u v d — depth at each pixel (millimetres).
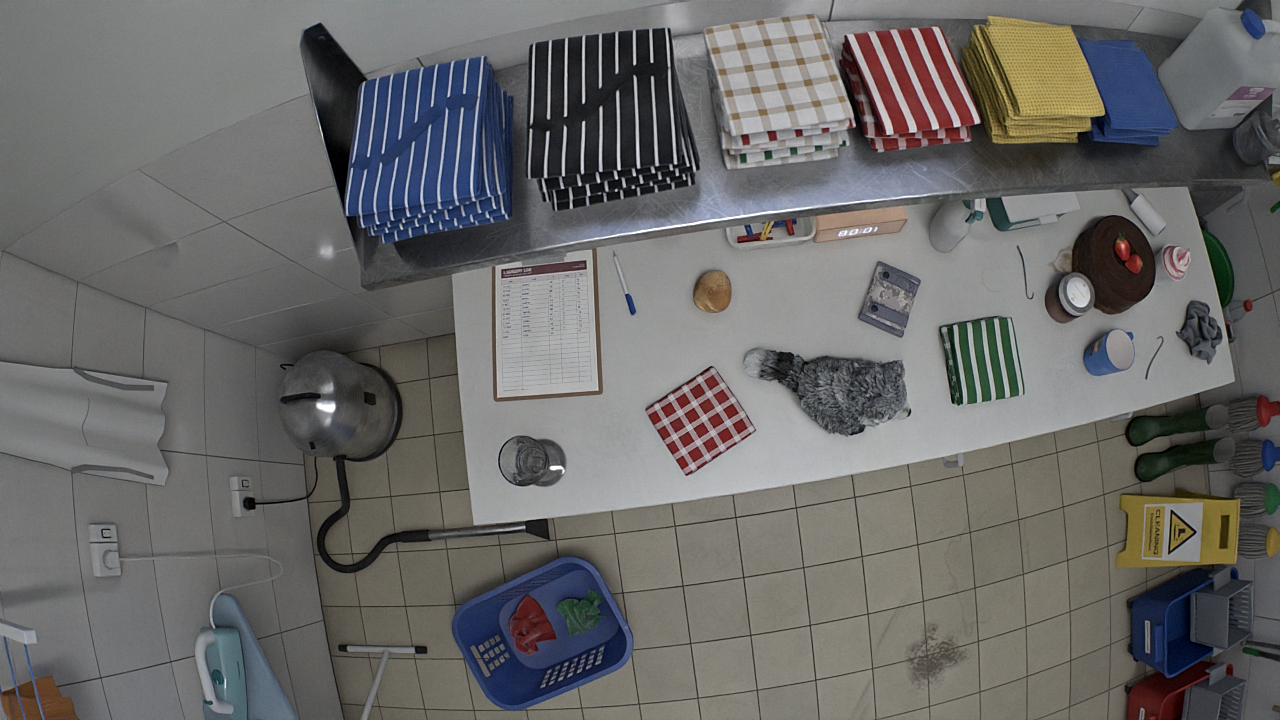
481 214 847
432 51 850
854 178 846
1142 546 1868
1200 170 801
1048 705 1927
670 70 793
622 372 1359
